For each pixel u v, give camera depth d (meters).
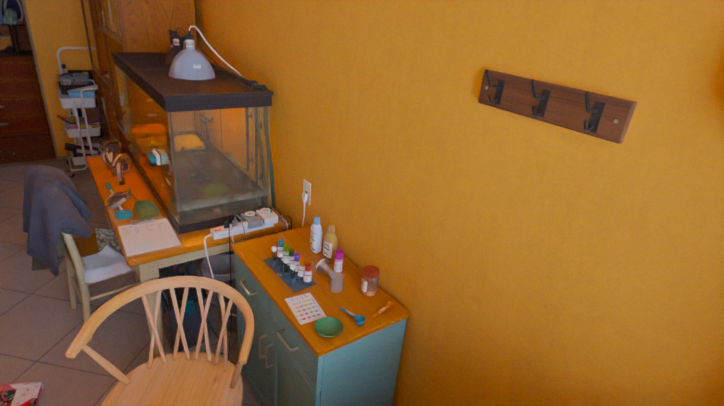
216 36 2.752
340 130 1.796
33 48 4.090
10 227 3.324
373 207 1.706
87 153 4.255
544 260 1.129
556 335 1.142
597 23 0.921
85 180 4.197
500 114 1.156
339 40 1.686
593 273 1.029
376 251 1.745
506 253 1.224
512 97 1.097
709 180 0.813
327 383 1.492
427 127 1.385
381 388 1.718
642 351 0.970
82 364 2.227
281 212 2.435
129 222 2.074
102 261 2.291
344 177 1.837
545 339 1.171
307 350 1.469
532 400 1.245
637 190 0.917
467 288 1.373
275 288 1.658
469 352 1.418
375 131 1.607
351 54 1.640
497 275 1.265
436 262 1.468
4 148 4.733
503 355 1.303
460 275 1.387
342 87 1.727
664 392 0.948
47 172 2.053
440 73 1.300
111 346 2.353
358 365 1.560
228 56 2.649
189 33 2.090
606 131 0.929
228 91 1.935
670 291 0.901
